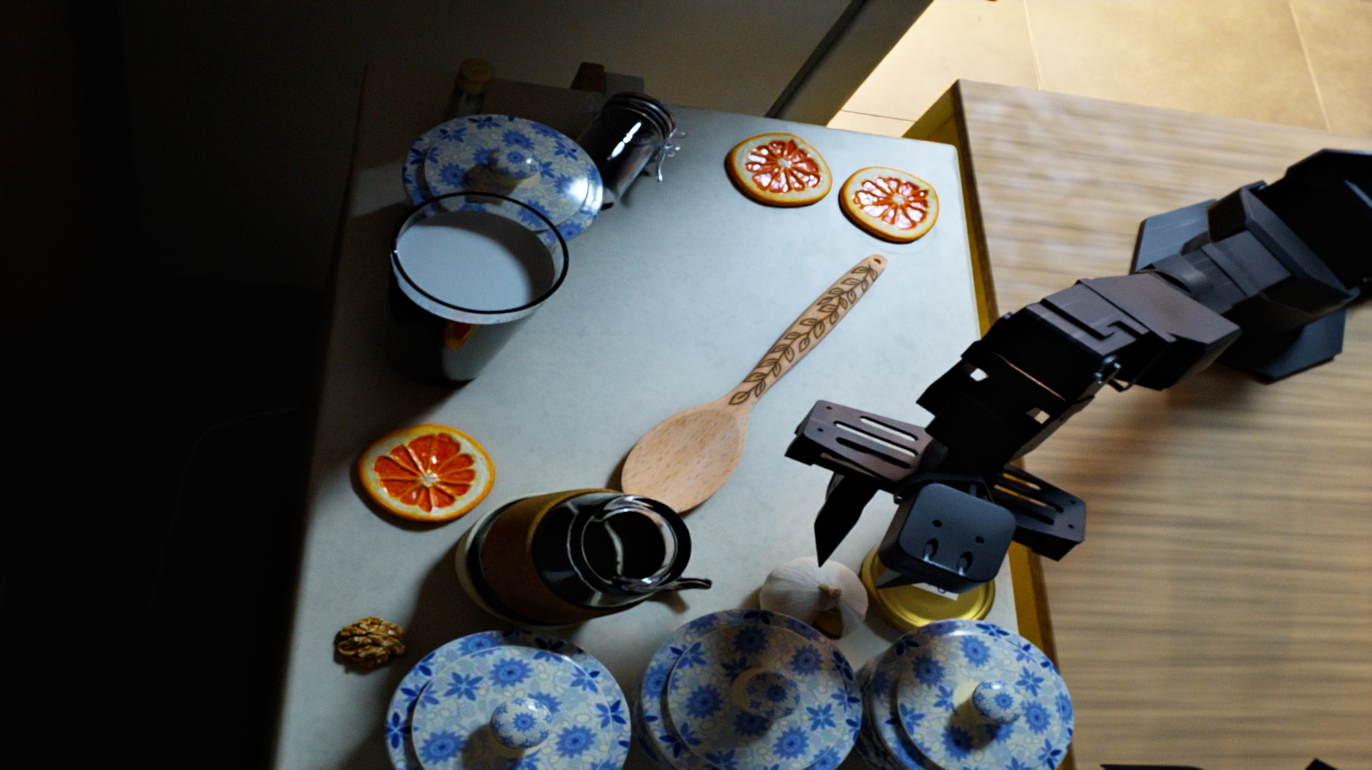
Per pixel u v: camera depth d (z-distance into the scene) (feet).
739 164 3.087
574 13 3.901
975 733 2.297
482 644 2.164
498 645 2.169
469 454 2.576
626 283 2.875
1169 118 4.213
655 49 4.077
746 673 2.234
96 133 4.765
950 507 1.968
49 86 3.814
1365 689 3.420
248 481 5.538
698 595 2.590
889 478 2.167
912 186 3.204
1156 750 3.177
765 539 2.685
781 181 3.106
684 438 2.713
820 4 3.860
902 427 2.308
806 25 3.959
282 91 4.302
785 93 4.361
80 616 5.113
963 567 1.928
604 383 2.748
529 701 2.059
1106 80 8.096
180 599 5.241
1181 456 3.605
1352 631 3.493
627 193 2.986
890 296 3.054
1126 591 3.359
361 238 2.749
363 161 2.836
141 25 3.957
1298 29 8.850
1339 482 3.715
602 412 2.716
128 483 5.393
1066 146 4.030
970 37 7.943
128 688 5.042
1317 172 2.649
